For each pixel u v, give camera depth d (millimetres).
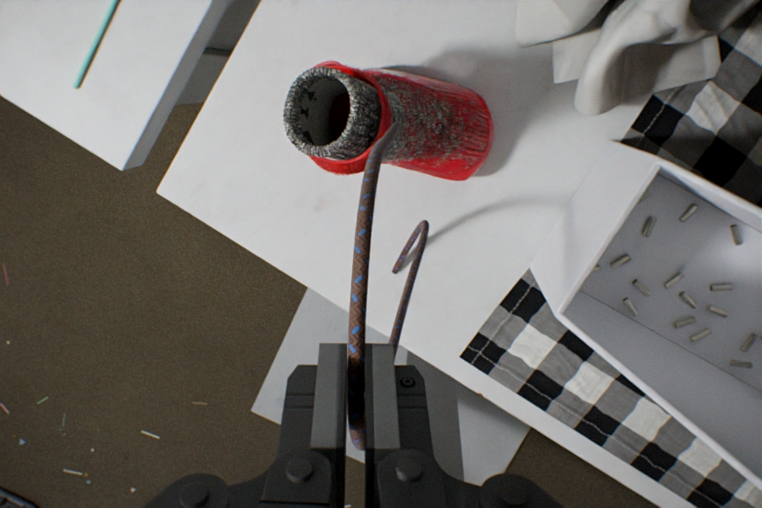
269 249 436
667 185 402
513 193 415
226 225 434
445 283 432
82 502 1564
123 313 1446
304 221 429
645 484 453
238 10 562
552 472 1455
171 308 1435
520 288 428
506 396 446
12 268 1442
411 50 400
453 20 395
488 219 420
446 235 424
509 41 395
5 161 1388
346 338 1407
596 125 402
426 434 144
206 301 1425
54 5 410
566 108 401
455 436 1047
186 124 1342
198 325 1439
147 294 1432
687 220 406
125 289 1433
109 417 1507
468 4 392
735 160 399
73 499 1564
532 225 419
